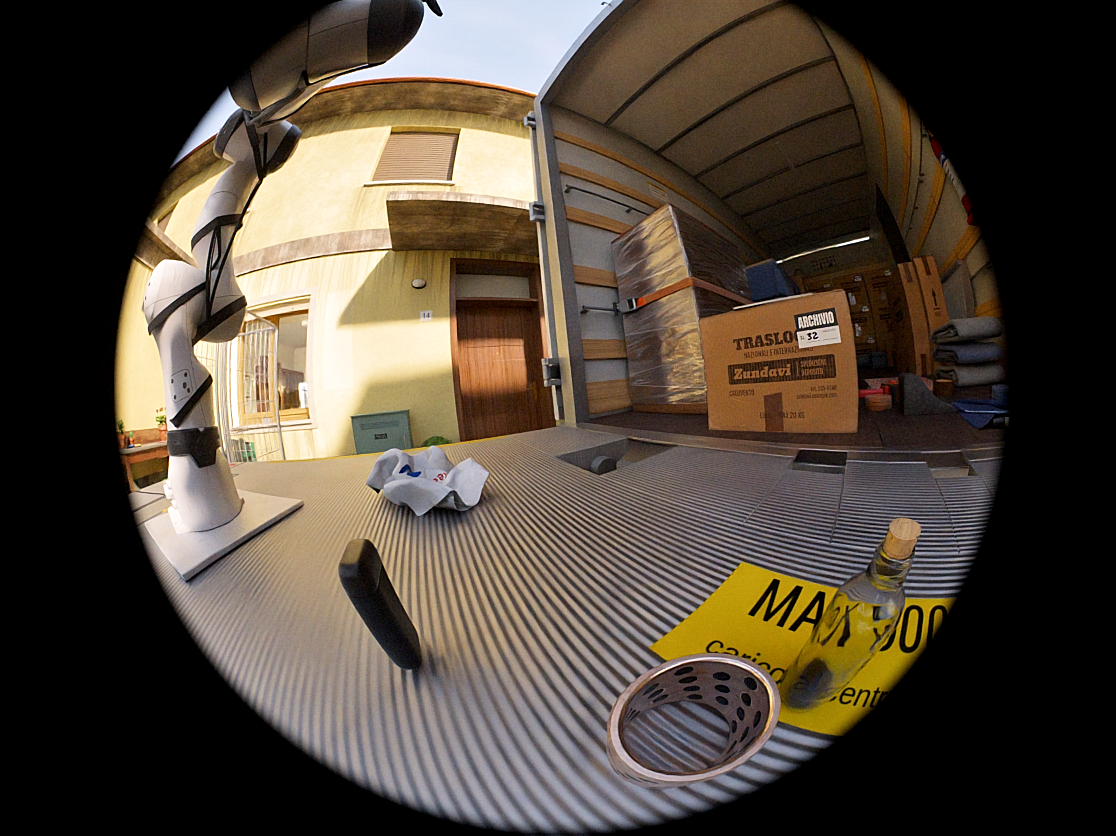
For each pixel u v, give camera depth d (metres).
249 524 0.135
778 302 0.439
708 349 0.618
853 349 0.298
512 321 3.284
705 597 0.126
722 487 0.294
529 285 3.417
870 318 1.650
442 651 0.094
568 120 1.219
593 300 1.198
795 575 0.105
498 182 2.969
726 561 0.156
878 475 0.148
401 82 1.526
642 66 0.752
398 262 2.386
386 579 0.095
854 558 0.080
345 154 1.807
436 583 0.166
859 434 0.283
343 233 1.995
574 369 1.060
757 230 2.771
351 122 1.693
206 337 0.123
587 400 1.083
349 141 1.782
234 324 0.182
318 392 1.942
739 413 0.555
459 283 2.990
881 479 0.137
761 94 0.656
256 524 0.144
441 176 2.680
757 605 0.098
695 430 0.650
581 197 1.209
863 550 0.079
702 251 0.911
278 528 0.174
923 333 0.418
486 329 3.119
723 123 1.130
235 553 0.079
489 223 2.280
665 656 0.086
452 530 0.265
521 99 2.596
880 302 1.451
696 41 0.409
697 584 0.142
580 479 0.420
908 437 0.162
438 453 0.431
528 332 3.390
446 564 0.196
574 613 0.137
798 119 0.700
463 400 2.959
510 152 3.058
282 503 0.228
